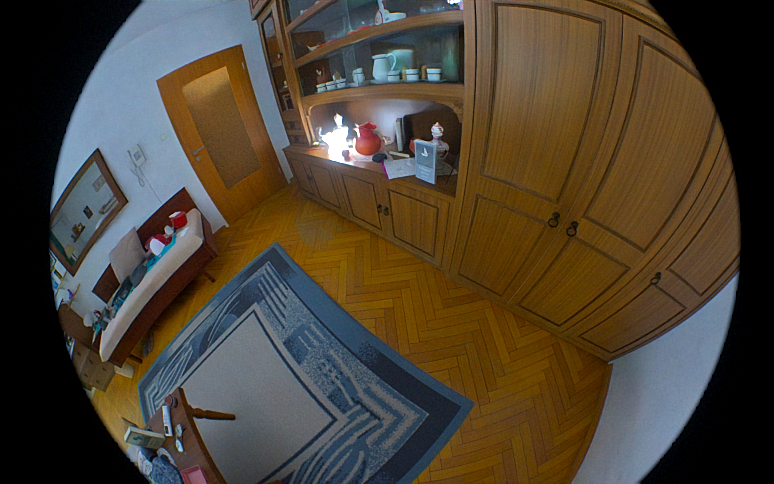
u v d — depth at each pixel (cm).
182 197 132.3
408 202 104.9
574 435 42.0
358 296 123.6
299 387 82.6
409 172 100.2
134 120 54.6
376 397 79.7
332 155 130.9
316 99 111.5
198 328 102.9
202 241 119.7
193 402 60.3
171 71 63.5
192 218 129.0
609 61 16.0
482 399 73.1
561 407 57.1
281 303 121.4
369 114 132.0
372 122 135.8
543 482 28.8
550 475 30.3
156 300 84.9
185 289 131.3
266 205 215.9
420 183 92.1
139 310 67.9
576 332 71.4
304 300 122.6
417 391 80.6
